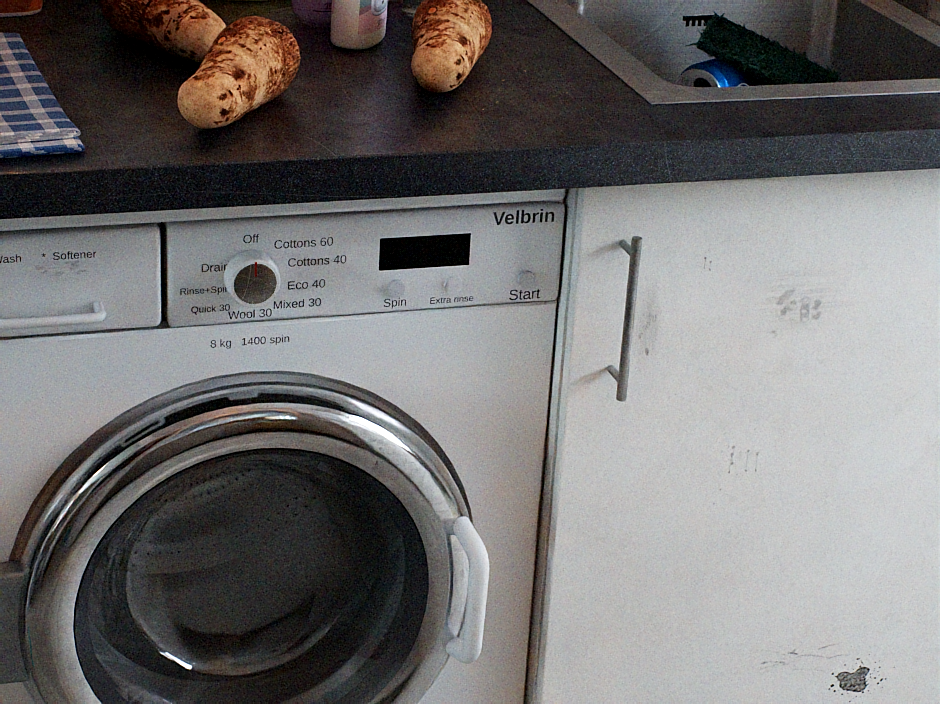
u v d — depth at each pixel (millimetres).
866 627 2135
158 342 1781
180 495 2331
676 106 1857
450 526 1903
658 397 1928
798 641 2114
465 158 1709
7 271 1707
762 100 1890
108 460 1777
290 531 2393
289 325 1813
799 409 1985
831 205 1894
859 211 1907
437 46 1812
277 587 2314
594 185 1758
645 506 1979
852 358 1978
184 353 1794
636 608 2030
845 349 1971
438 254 1823
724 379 1942
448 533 1905
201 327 1790
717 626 2072
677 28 2253
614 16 2224
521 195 1826
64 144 1639
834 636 2126
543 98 1856
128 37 1959
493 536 1979
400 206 1795
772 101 1889
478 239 1830
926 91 1942
